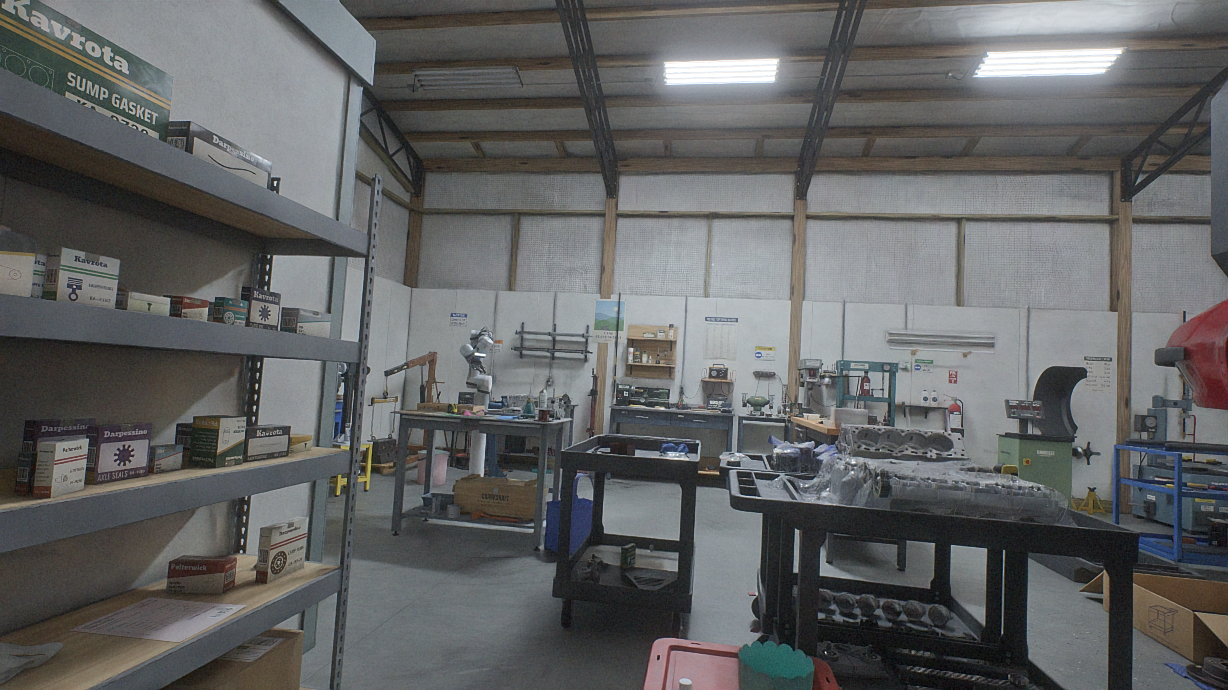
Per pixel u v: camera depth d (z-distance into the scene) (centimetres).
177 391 175.2
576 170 810.9
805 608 178.2
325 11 225.9
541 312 805.6
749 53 615.0
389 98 742.6
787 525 239.2
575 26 560.3
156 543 170.9
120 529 160.1
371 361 747.0
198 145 139.0
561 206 823.2
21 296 97.4
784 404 718.0
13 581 135.6
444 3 594.1
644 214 799.1
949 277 737.6
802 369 710.0
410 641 252.8
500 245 835.1
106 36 150.1
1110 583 164.0
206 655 137.8
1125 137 684.4
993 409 708.4
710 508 572.9
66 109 102.6
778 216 772.7
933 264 741.5
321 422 239.8
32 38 107.5
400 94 733.6
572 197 821.3
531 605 300.9
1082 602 356.4
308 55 223.5
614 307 789.8
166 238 169.3
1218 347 241.6
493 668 233.6
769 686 136.4
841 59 598.5
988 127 686.4
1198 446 412.1
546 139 769.0
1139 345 688.1
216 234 182.5
